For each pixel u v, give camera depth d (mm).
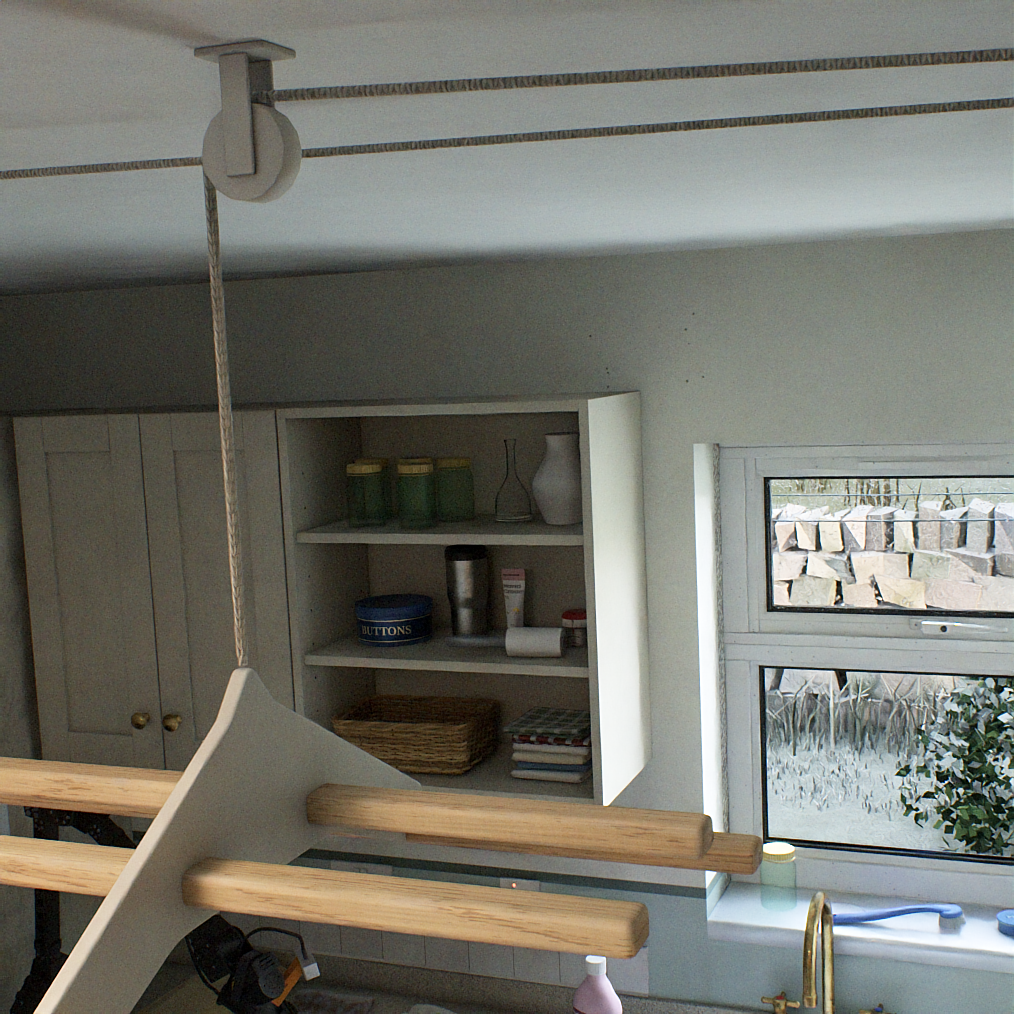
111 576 2776
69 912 3015
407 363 2820
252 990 2417
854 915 2684
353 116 926
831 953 2595
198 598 2709
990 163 1378
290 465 2598
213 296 729
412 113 925
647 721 2702
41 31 649
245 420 2611
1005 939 2590
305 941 3080
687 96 907
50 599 2828
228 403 736
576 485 2528
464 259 2559
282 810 783
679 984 2781
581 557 2718
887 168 1381
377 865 2986
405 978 2986
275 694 2664
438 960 2965
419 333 2802
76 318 3094
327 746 830
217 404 2950
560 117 970
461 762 2609
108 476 2748
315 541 2604
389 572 2873
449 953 2953
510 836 763
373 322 2836
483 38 707
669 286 2608
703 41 738
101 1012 638
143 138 978
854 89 910
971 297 2420
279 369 2927
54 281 2662
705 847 729
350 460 2813
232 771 737
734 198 1620
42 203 1349
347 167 1185
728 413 2599
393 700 2908
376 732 2648
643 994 2803
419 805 783
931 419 2470
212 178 713
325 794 808
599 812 756
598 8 653
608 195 1520
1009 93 955
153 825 686
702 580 2698
